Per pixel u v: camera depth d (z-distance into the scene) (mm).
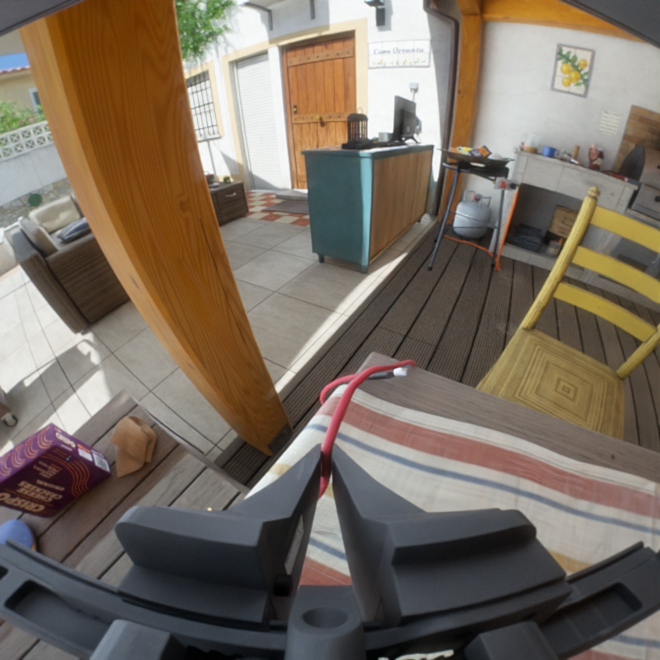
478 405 208
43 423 865
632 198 1121
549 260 1727
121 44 127
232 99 2649
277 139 2857
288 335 1310
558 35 892
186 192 290
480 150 1261
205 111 2985
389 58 1661
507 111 1573
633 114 982
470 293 1541
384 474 169
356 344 1253
